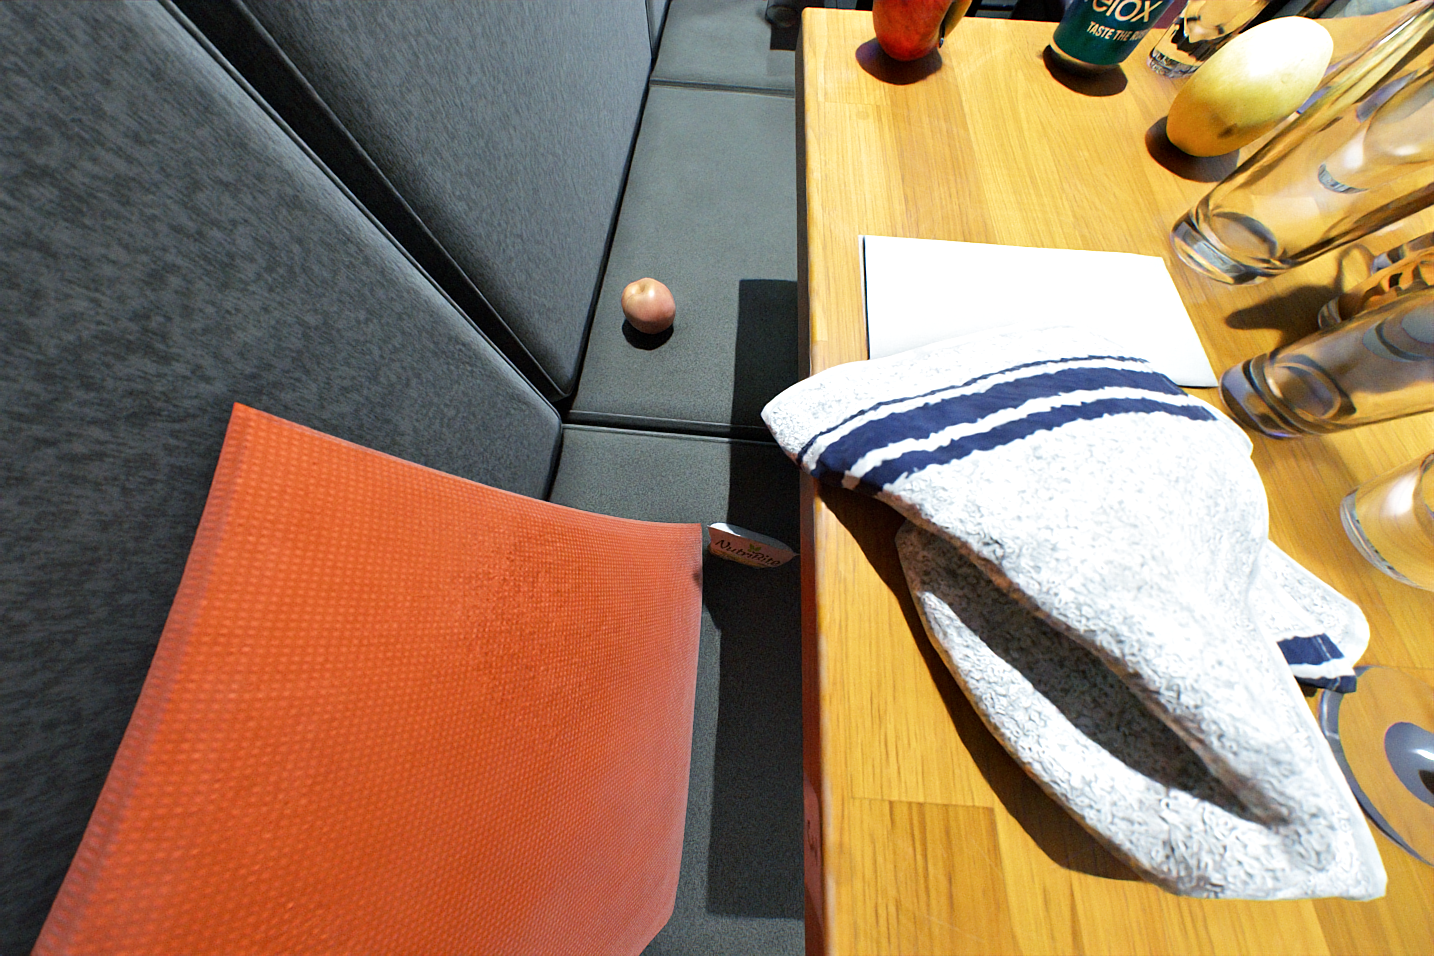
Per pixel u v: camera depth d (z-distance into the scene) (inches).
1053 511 4.66
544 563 8.83
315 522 5.83
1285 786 3.50
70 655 4.65
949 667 5.71
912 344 8.02
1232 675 3.77
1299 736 5.25
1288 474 7.35
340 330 7.51
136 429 5.01
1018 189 9.91
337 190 7.44
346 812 5.38
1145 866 4.17
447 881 6.18
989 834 5.41
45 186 4.20
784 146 27.70
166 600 5.43
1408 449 7.58
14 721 4.31
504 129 11.96
